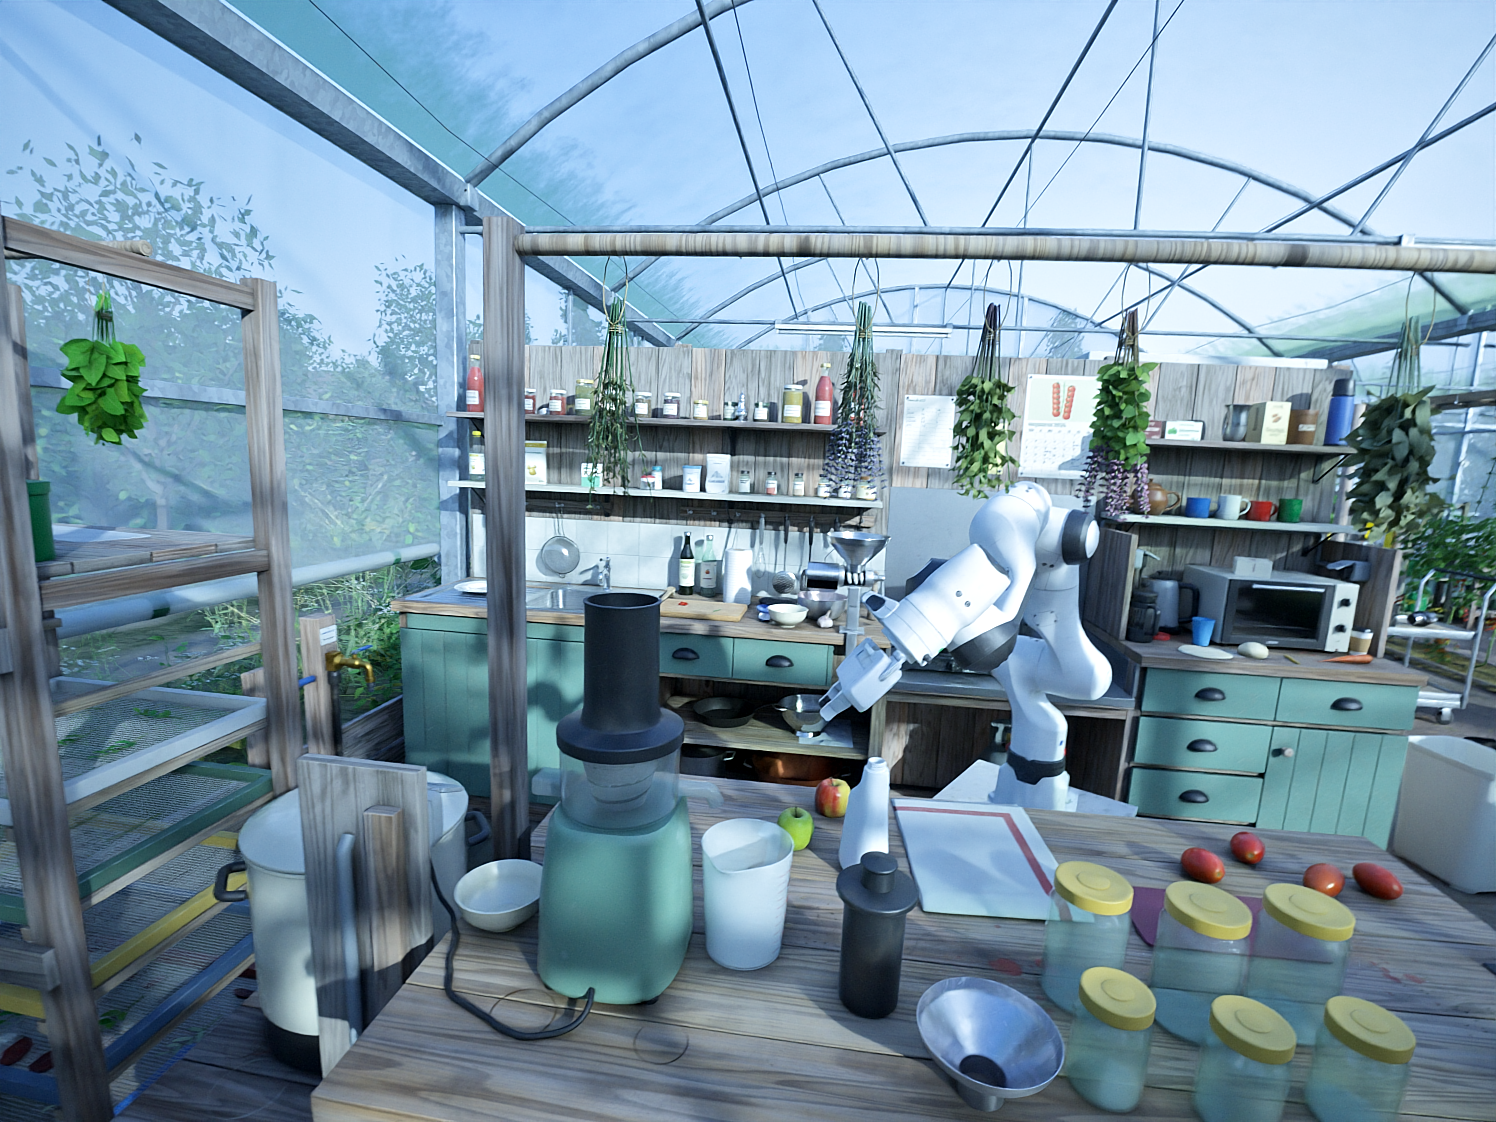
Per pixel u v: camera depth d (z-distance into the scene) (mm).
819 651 2517
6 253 1069
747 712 2962
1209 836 1200
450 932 880
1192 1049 740
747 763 3181
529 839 1014
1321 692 2314
